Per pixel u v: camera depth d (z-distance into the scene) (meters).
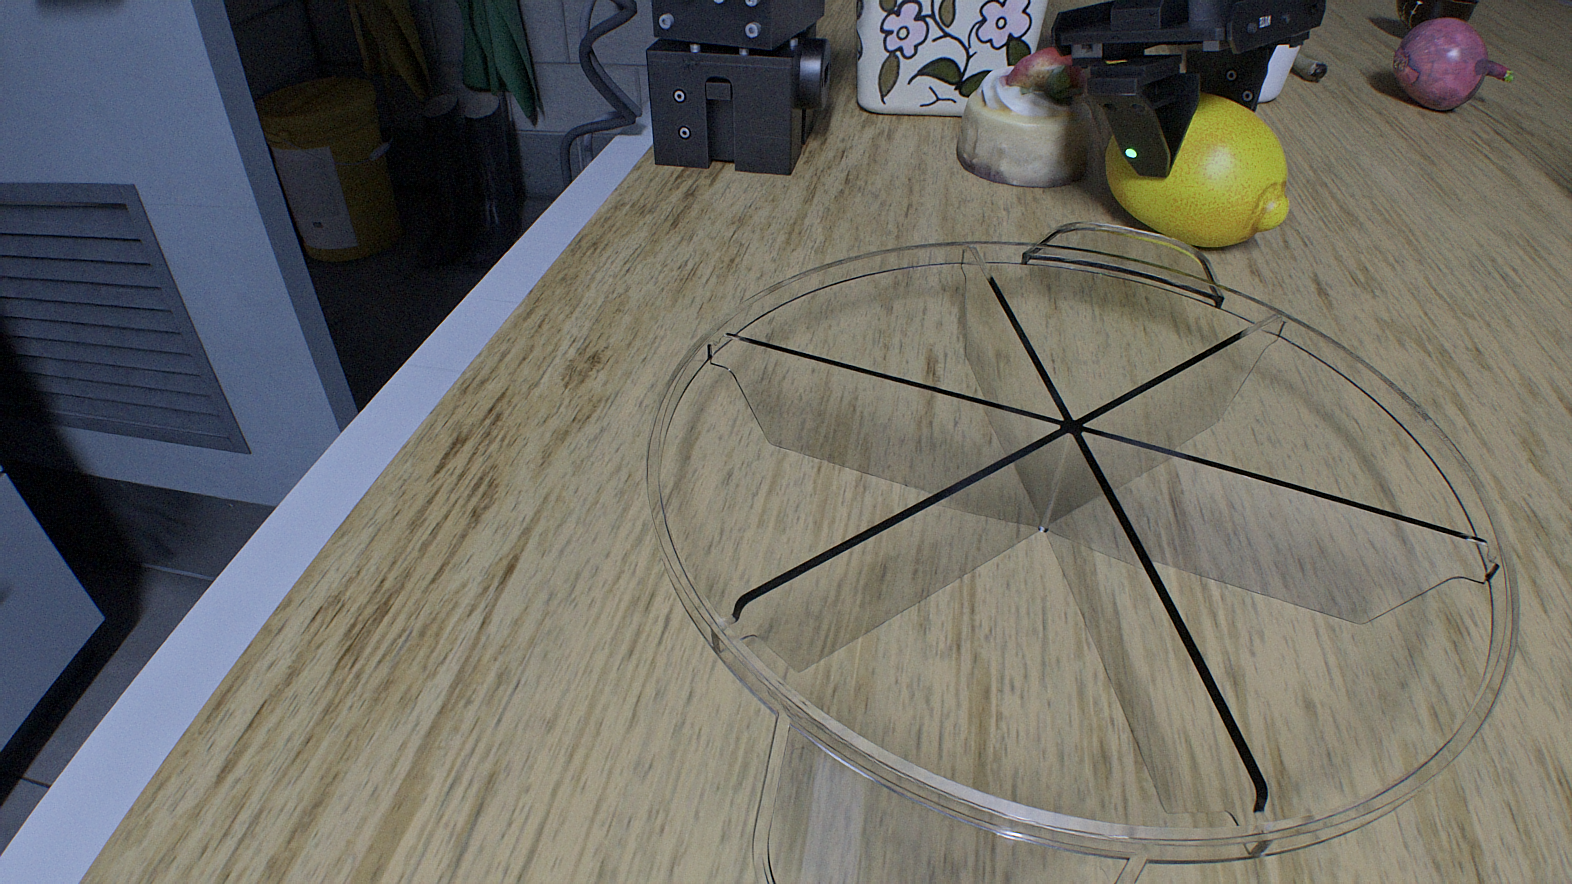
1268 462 0.310
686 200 0.480
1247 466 0.308
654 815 0.208
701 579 0.267
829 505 0.292
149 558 1.440
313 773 0.215
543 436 0.320
